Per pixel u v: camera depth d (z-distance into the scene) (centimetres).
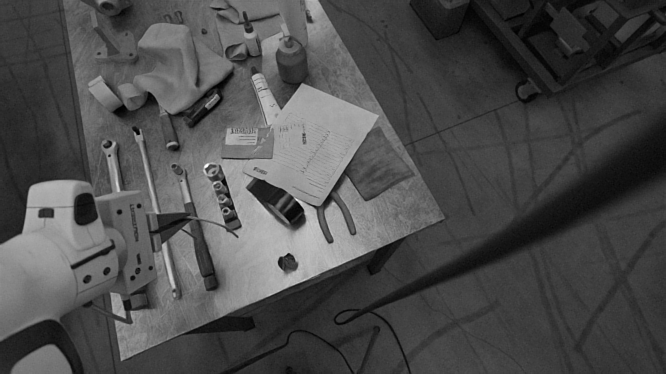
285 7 77.3
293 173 74.7
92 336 141.7
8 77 195.9
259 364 136.8
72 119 183.9
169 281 65.5
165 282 66.9
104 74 87.4
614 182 6.3
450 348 137.9
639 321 140.6
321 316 143.5
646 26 141.4
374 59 196.4
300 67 80.5
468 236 155.7
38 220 32.8
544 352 136.8
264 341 140.1
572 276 148.0
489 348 137.7
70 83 193.5
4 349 25.4
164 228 47.0
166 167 76.7
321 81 85.2
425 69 193.1
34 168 172.7
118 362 137.8
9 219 162.3
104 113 82.7
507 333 139.7
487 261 12.4
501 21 177.9
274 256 68.6
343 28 206.2
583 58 145.7
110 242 34.9
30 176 171.0
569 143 173.5
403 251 153.5
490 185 165.2
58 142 178.5
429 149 173.2
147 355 138.6
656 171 5.6
